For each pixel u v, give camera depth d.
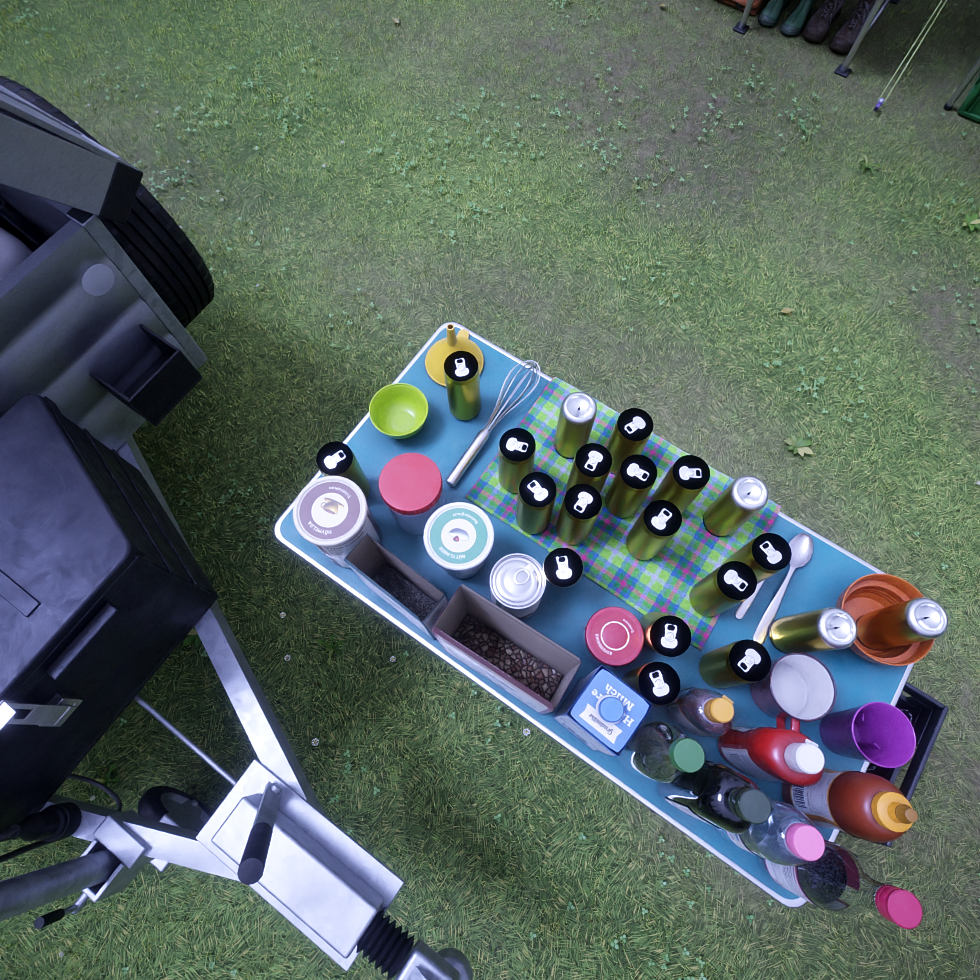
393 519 1.005
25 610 0.884
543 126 2.236
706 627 0.939
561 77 2.350
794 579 0.965
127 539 0.924
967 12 2.432
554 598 0.959
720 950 1.407
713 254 2.064
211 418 1.876
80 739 1.089
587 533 0.934
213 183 2.190
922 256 2.053
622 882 1.454
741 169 2.185
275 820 1.035
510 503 1.009
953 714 1.571
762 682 0.868
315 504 0.857
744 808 0.620
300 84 2.352
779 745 0.736
